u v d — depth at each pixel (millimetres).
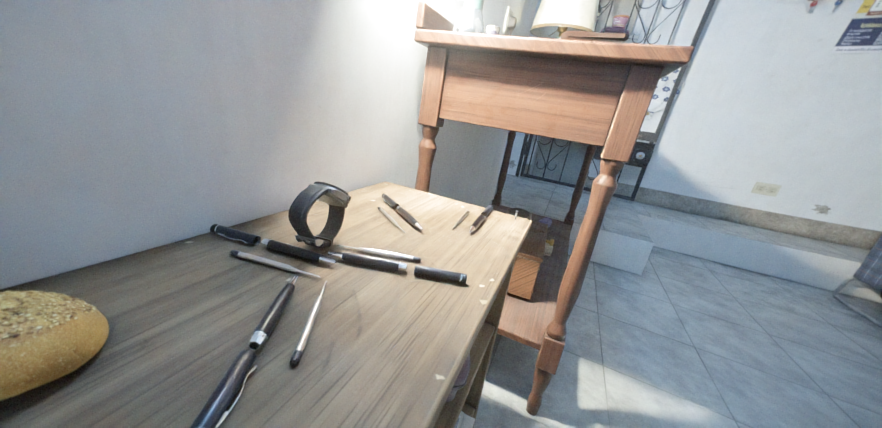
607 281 1522
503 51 592
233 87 358
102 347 208
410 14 630
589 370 957
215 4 325
